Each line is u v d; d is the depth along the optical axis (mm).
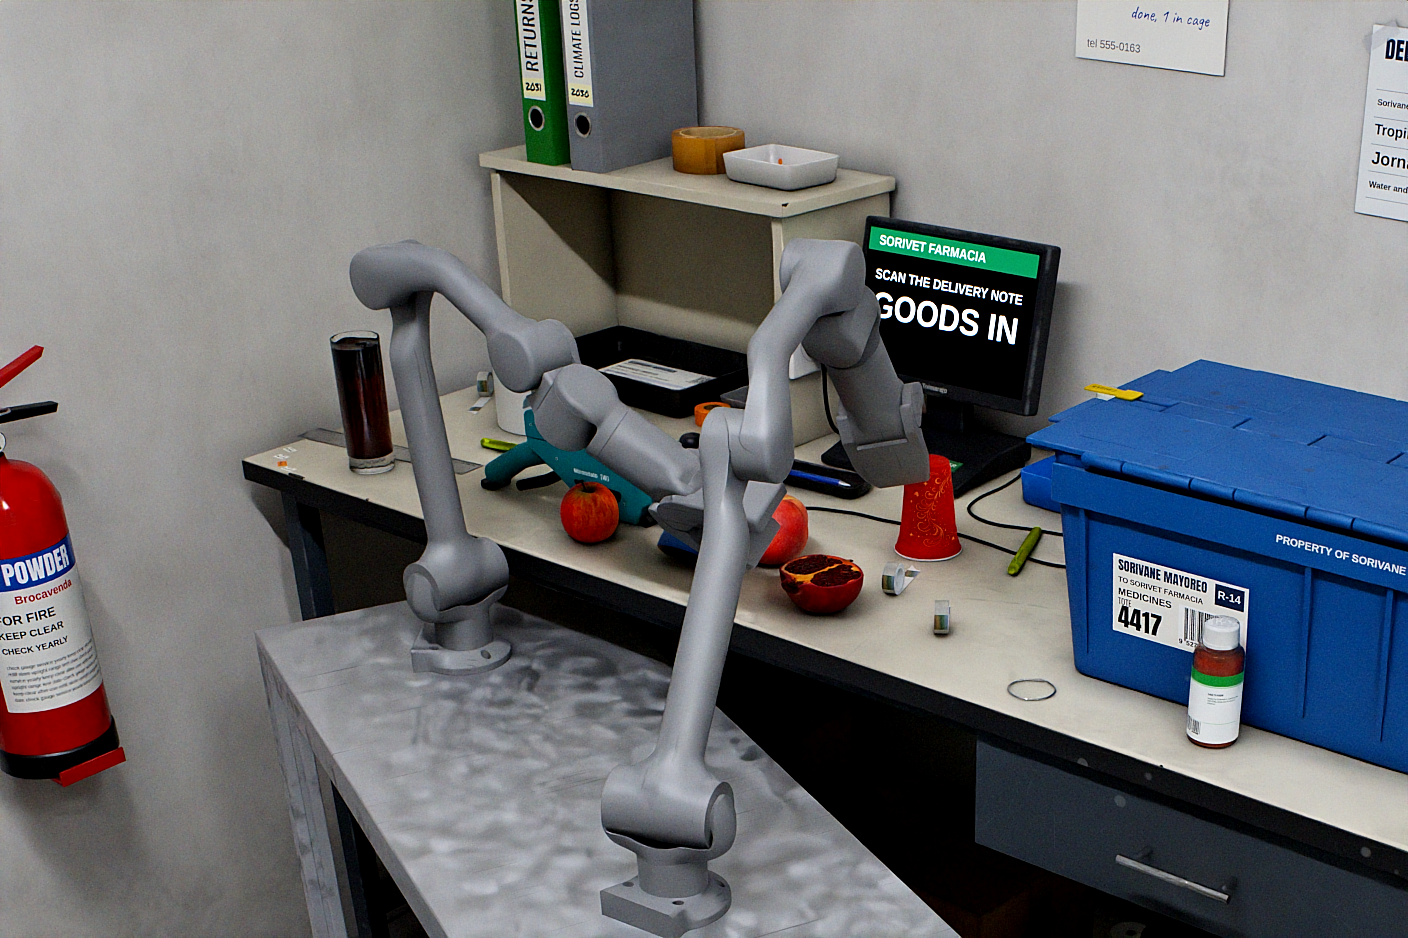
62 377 2357
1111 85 2327
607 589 2223
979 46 2412
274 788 2854
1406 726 1805
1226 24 2199
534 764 2073
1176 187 2336
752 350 1779
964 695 1968
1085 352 2523
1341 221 2227
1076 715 1933
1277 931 1863
